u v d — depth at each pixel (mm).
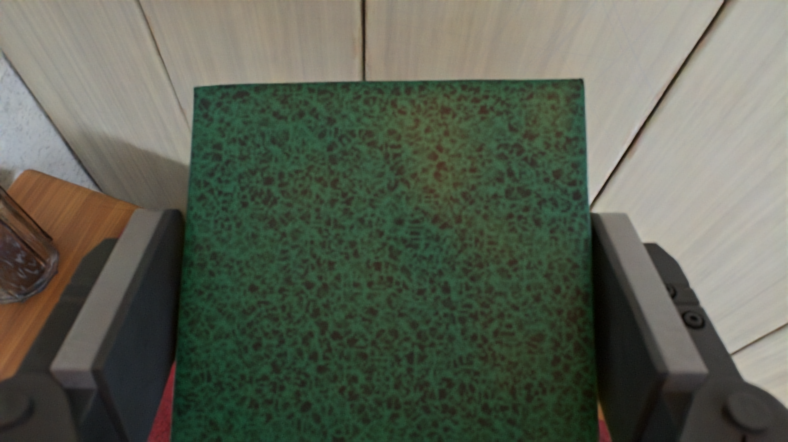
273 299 105
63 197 373
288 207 107
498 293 102
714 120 223
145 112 364
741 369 378
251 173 109
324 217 107
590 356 99
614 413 97
